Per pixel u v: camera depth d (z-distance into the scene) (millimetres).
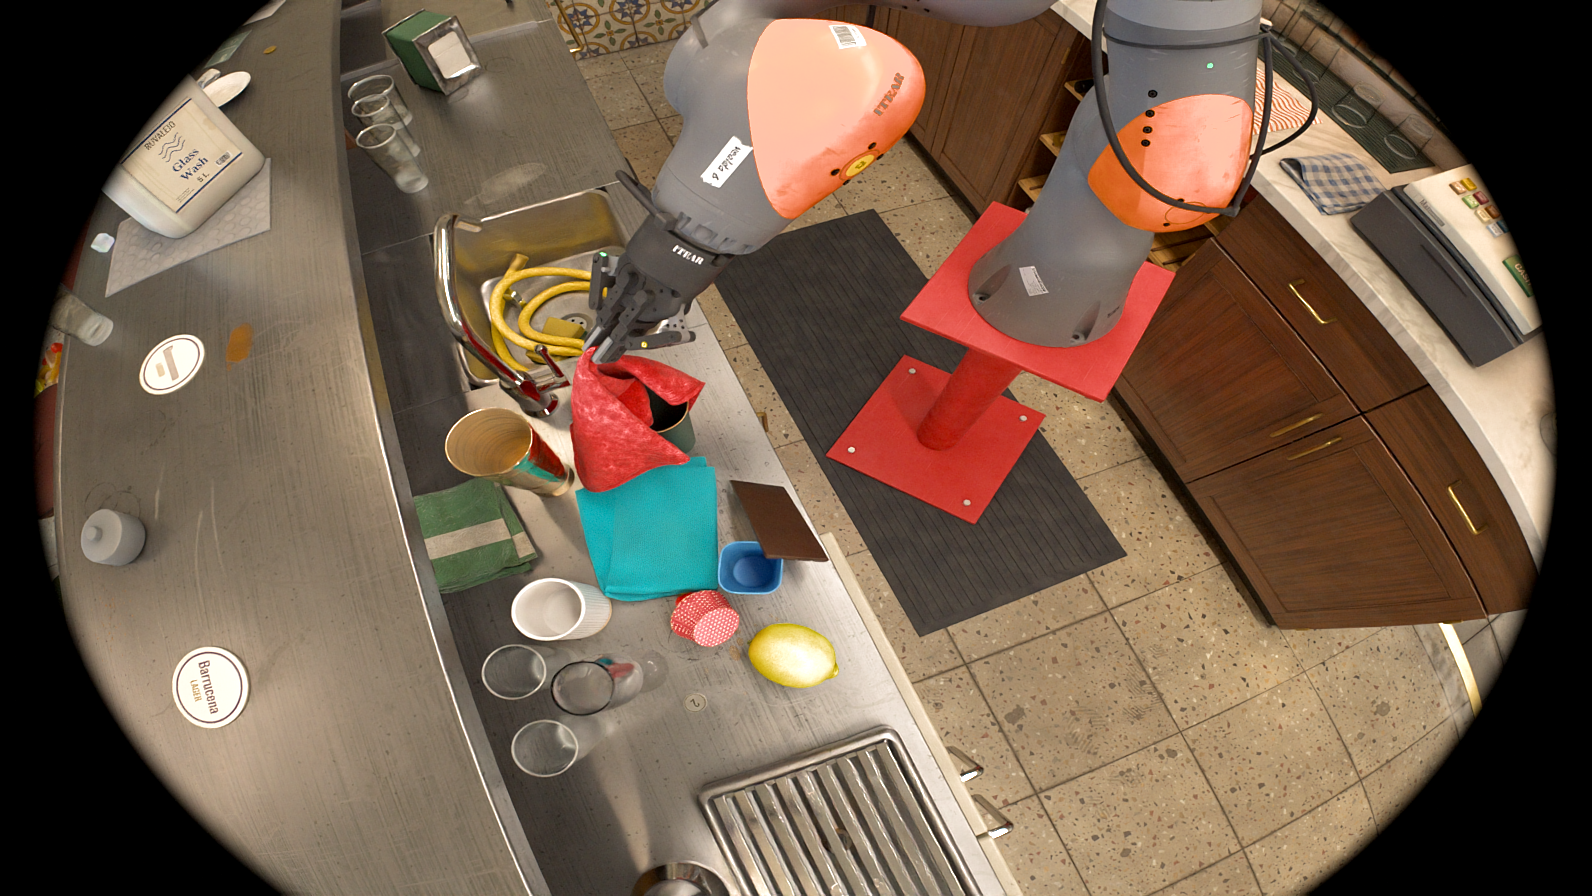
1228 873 1322
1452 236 815
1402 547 1059
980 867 623
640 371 613
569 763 666
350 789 495
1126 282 845
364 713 521
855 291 1950
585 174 989
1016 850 1367
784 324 1907
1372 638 1540
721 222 444
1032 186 1727
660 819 644
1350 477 1123
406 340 872
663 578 730
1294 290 1038
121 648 534
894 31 1868
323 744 510
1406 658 1514
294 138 801
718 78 381
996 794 1419
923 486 1696
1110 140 458
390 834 482
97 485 600
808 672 643
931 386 1811
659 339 527
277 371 654
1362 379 1019
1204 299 1291
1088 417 1791
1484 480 856
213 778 491
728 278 1972
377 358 688
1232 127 522
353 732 515
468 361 860
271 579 567
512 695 693
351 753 508
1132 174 492
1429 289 873
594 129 1031
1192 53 469
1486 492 858
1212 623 1567
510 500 782
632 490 777
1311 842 1337
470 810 492
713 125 398
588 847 631
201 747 502
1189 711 1484
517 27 1143
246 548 578
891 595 1602
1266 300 1143
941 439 1637
